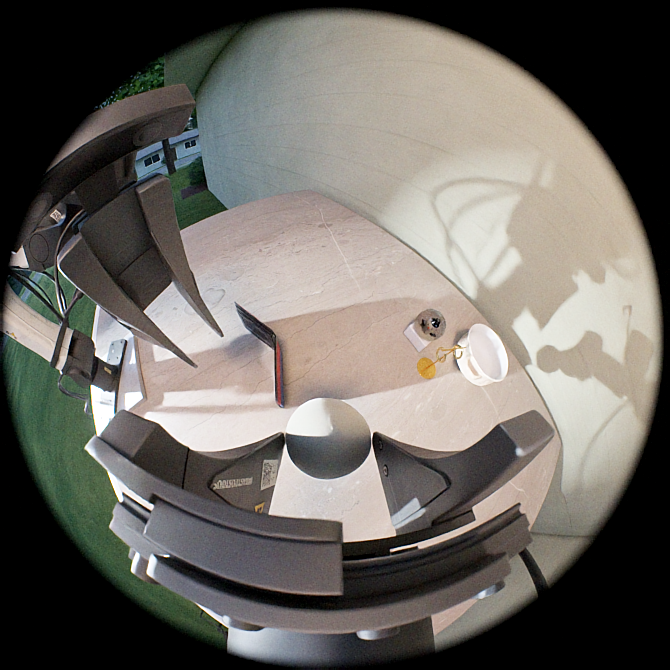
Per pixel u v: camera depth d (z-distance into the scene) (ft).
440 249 1.645
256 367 1.030
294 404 0.962
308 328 1.195
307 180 2.482
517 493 0.687
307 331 1.184
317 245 1.635
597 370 0.503
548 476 0.700
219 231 1.659
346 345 1.170
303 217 1.900
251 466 0.224
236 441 0.818
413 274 1.615
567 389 0.868
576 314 0.664
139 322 0.245
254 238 1.615
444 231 1.487
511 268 1.109
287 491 0.732
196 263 1.387
